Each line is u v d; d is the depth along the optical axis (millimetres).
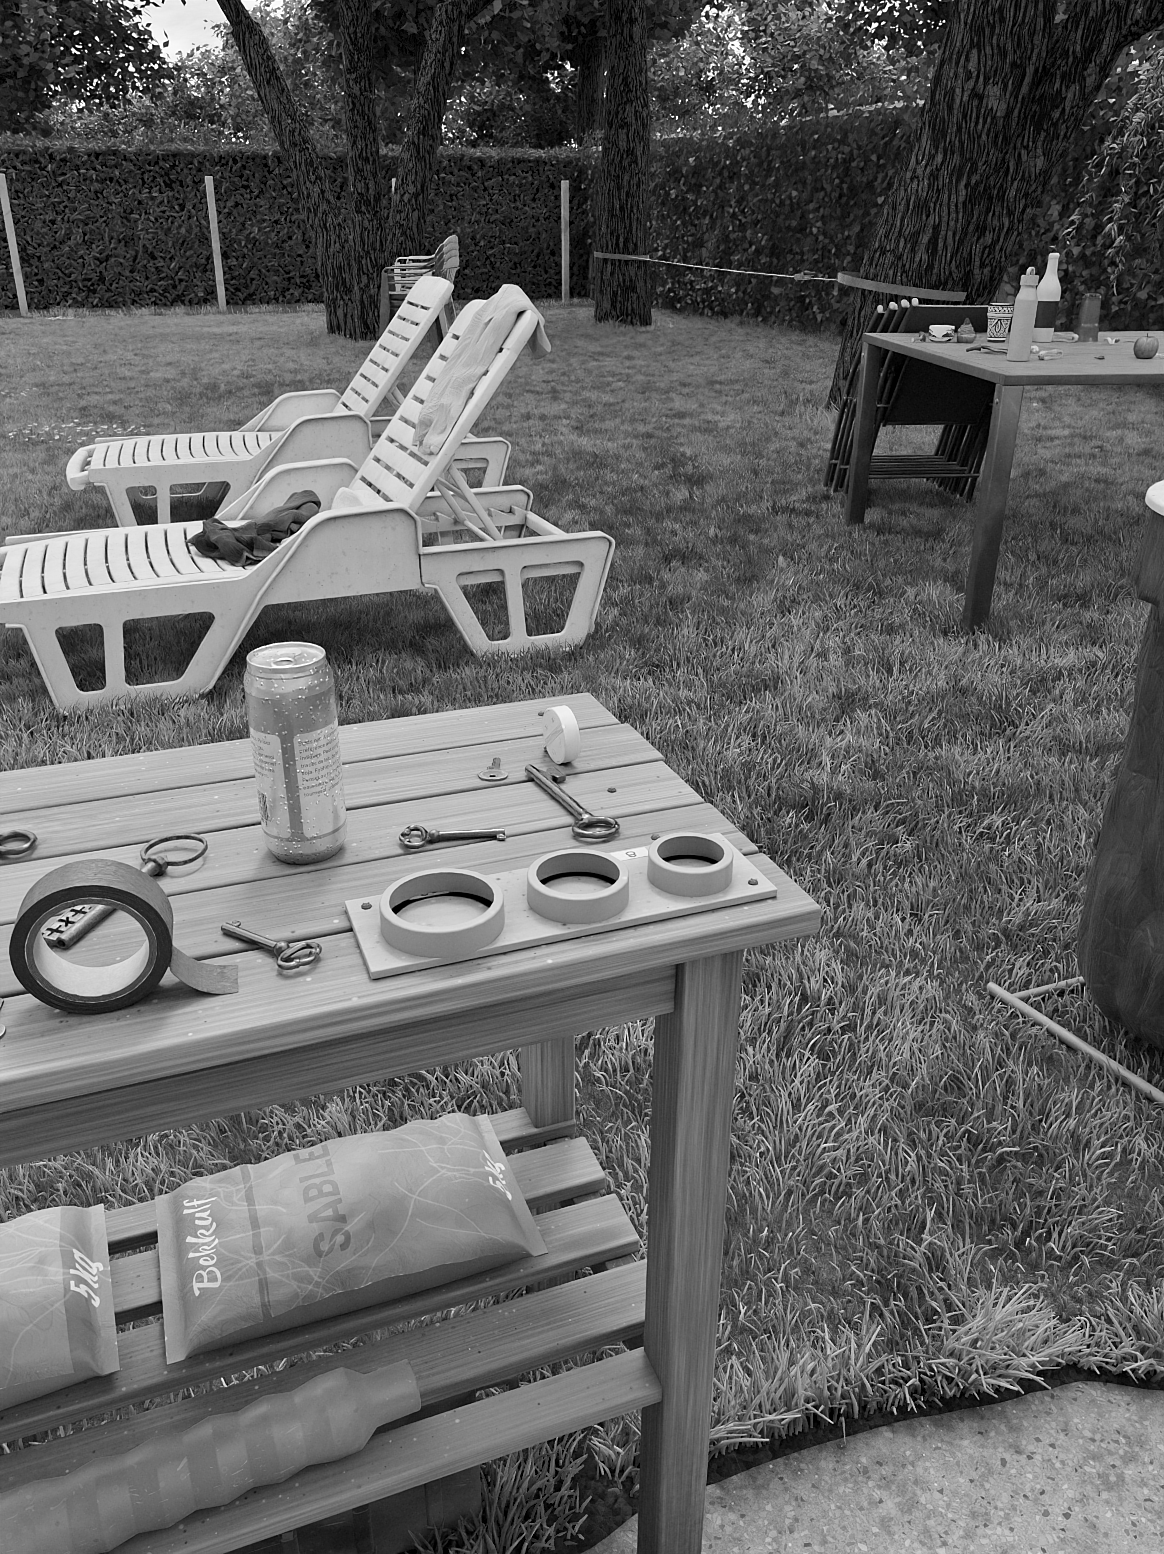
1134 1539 1122
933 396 4746
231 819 882
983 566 3488
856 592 3995
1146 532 1563
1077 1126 1598
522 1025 765
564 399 8103
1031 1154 1592
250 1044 659
